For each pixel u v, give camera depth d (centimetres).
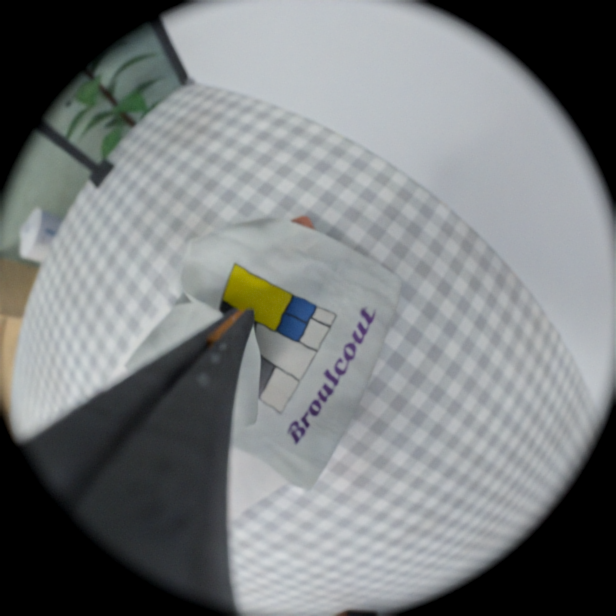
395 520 24.2
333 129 30.3
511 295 27.2
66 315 29.4
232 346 6.6
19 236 48.7
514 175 16.2
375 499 24.9
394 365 27.0
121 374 27.9
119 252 30.0
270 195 29.8
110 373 28.0
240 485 25.7
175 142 31.9
